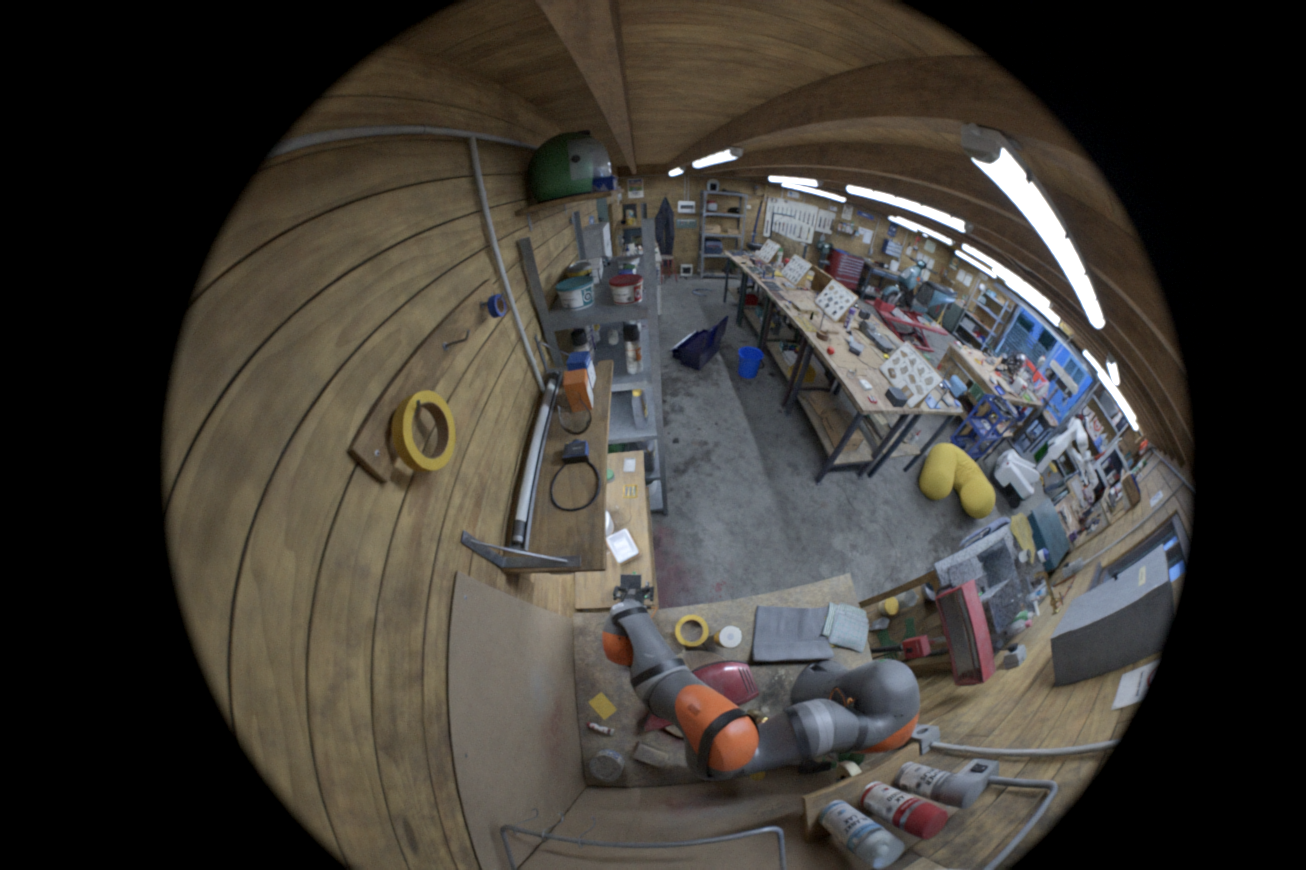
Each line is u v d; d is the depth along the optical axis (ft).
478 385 1.622
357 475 0.657
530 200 1.964
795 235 14.285
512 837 0.538
